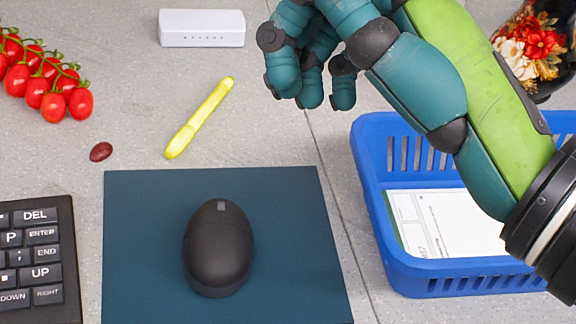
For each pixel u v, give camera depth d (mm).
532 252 303
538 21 803
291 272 655
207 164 738
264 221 692
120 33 866
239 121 787
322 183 739
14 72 756
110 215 675
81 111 745
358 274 667
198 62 847
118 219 673
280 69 341
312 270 660
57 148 728
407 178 747
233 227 638
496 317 652
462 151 307
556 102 875
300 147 771
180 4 921
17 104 764
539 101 865
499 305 662
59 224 645
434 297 653
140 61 835
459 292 651
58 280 607
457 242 701
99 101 782
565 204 290
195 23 857
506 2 1016
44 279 605
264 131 781
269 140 772
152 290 625
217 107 798
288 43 344
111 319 602
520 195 300
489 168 301
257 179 728
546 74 821
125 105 782
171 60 843
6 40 790
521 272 607
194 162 737
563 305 670
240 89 823
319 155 771
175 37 848
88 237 659
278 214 700
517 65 825
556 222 292
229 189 714
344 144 782
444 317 646
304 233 688
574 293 294
